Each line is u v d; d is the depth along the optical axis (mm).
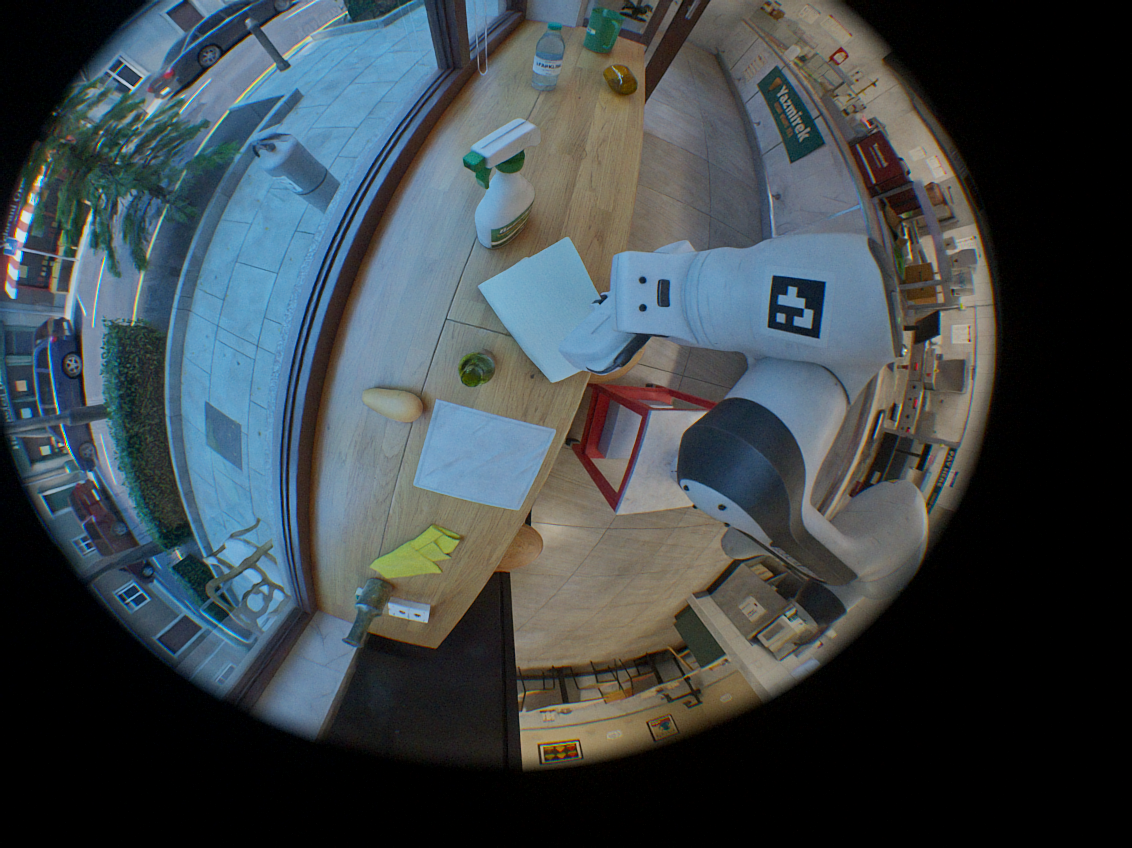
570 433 1285
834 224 698
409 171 485
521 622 1210
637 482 637
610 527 1258
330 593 440
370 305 475
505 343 472
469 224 480
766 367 131
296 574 392
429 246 479
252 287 1316
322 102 1375
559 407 468
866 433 388
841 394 82
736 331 137
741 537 286
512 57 504
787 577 677
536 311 420
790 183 1000
